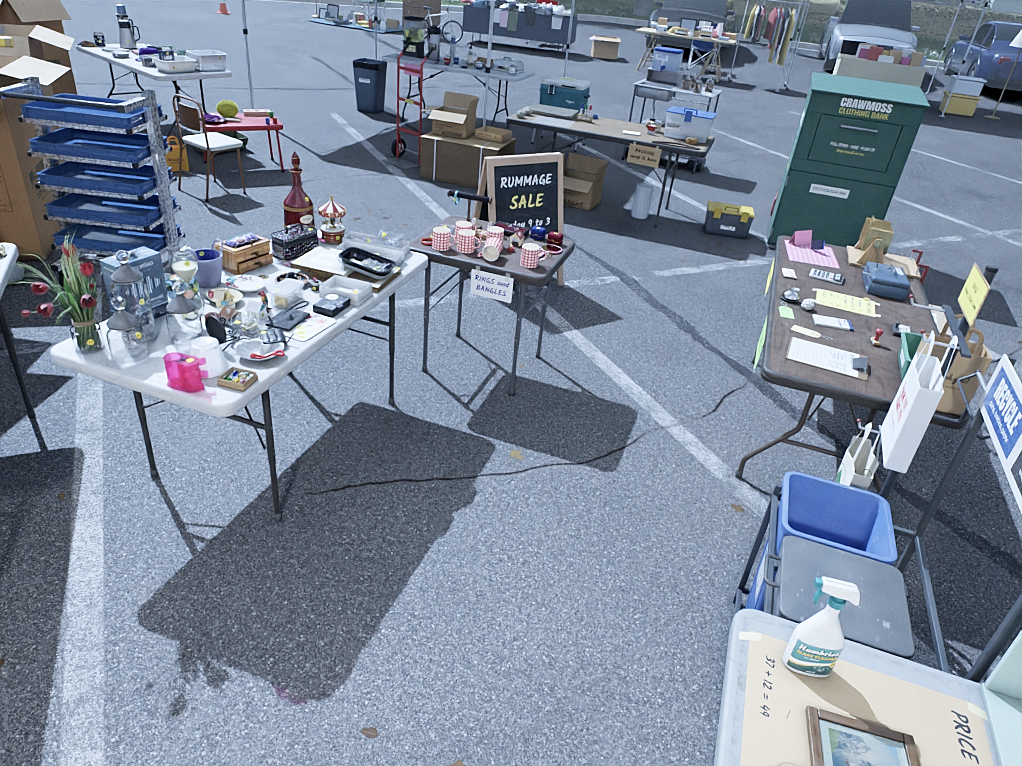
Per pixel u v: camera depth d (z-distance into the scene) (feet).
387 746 7.020
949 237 23.220
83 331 8.084
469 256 11.672
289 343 8.737
